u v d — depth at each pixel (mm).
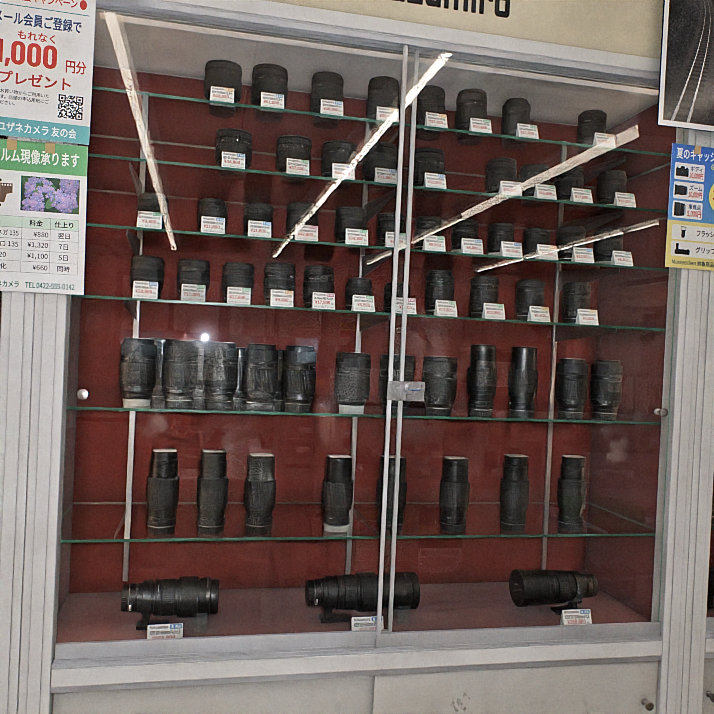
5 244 1394
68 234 1418
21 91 1394
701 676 1758
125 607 1613
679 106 1678
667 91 1670
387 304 1689
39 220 1406
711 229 1730
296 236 1587
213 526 1583
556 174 1793
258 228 1572
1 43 1385
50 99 1406
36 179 1403
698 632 1750
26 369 1412
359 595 1716
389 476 1673
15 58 1391
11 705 1420
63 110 1411
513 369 1749
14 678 1420
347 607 1721
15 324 1403
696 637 1749
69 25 1410
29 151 1400
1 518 1409
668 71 1669
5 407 1406
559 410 1789
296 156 1614
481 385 1711
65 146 1413
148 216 1521
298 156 1615
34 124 1401
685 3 1675
